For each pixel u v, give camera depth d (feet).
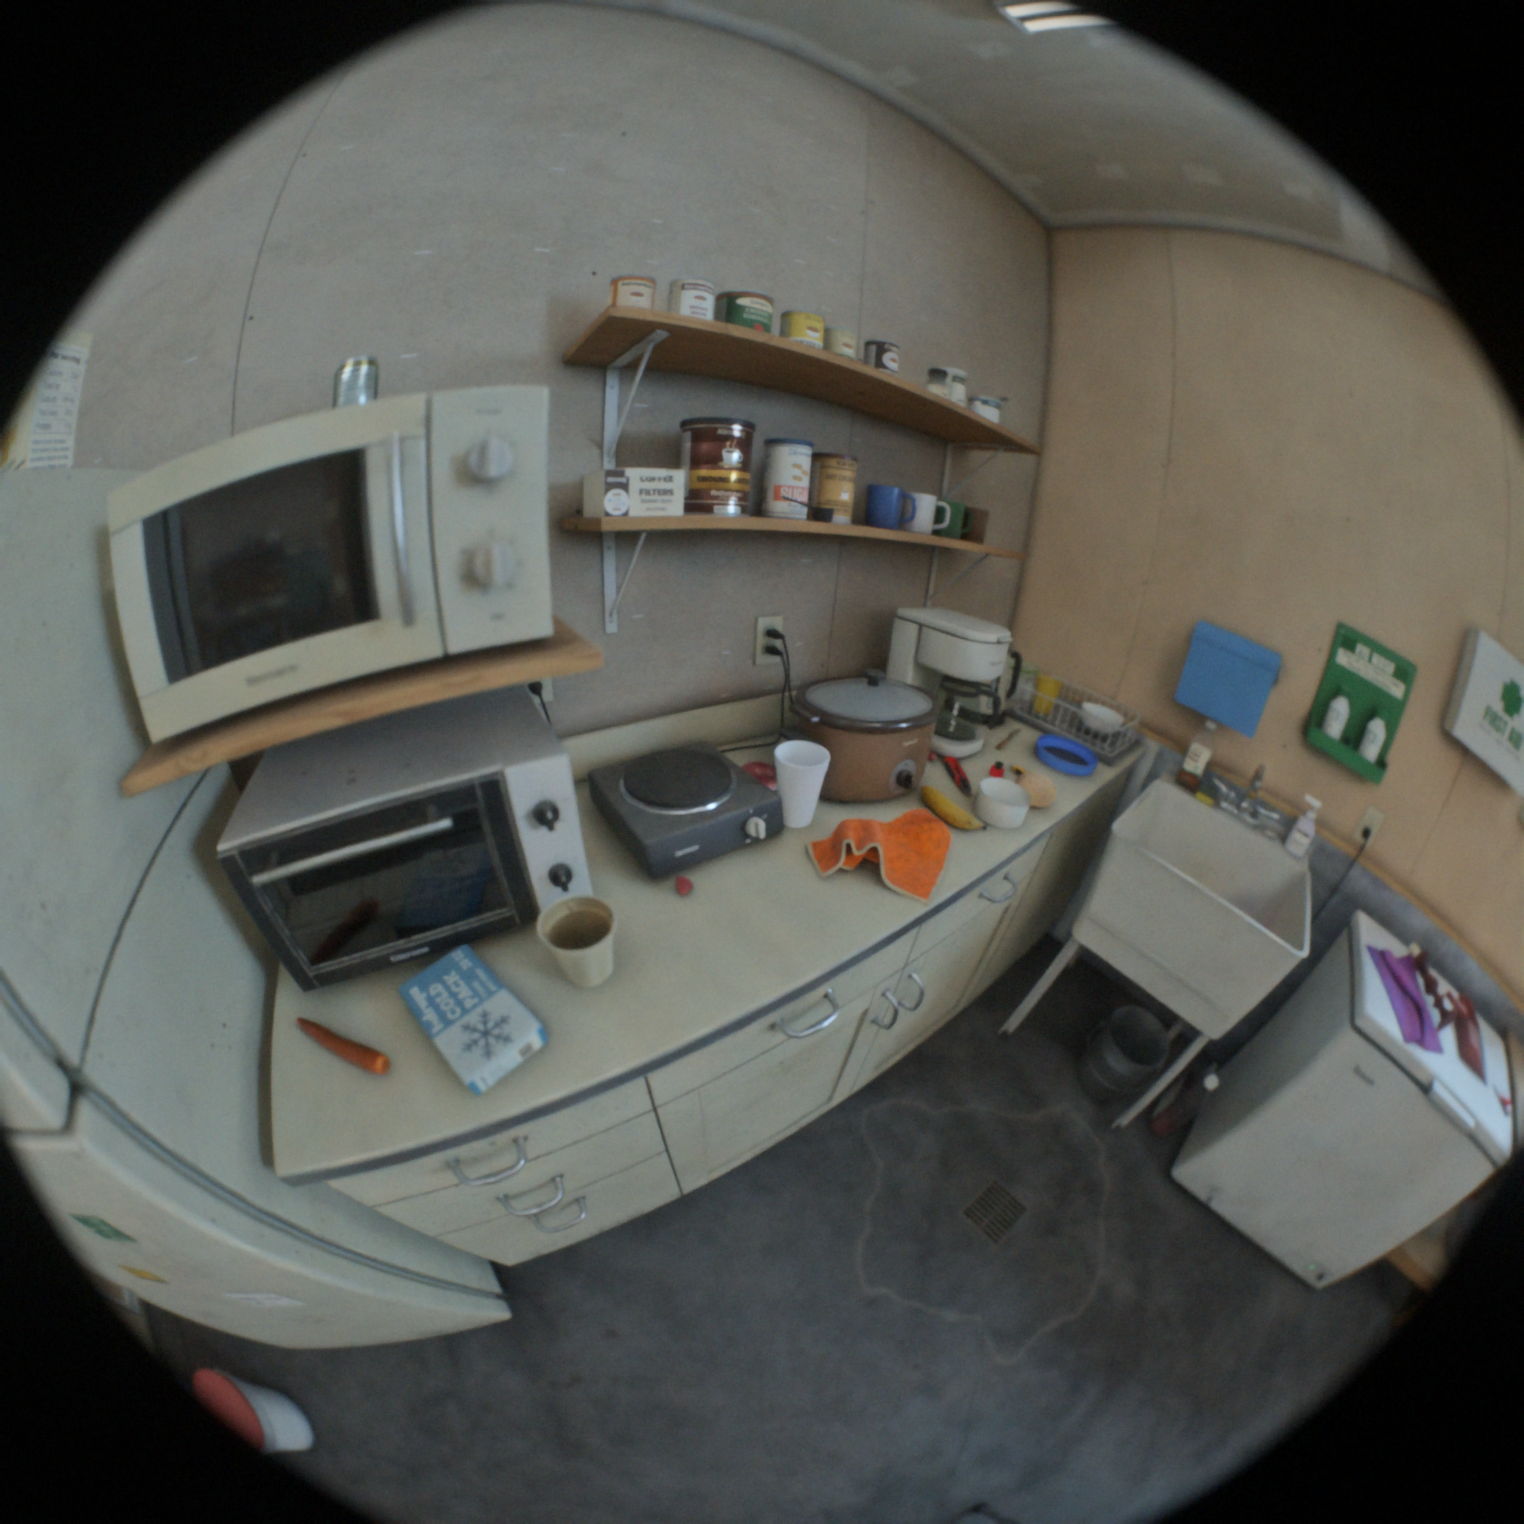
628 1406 1.504
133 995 0.555
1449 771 1.476
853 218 2.097
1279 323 1.468
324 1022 1.381
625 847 2.592
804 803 2.735
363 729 1.849
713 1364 1.927
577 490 2.404
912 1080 4.267
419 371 1.556
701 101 1.043
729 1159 3.073
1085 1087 3.976
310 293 0.896
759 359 2.049
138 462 0.694
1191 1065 3.951
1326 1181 1.335
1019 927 4.349
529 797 1.729
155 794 0.931
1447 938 1.393
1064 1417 1.068
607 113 0.925
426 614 1.252
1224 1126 2.527
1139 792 4.609
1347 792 2.586
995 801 2.905
